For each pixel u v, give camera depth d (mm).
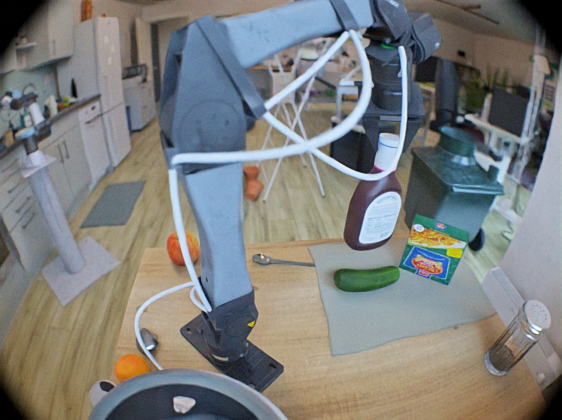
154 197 2372
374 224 542
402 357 449
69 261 1494
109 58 2353
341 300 565
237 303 359
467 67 5495
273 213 2178
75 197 2080
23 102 995
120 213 2152
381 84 349
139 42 4025
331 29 239
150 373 254
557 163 579
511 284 801
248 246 706
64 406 836
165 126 234
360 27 253
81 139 2135
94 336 1210
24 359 965
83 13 1837
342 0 222
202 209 270
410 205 1939
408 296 567
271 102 238
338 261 661
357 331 502
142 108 3989
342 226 2052
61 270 1561
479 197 1483
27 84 1512
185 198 2353
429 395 378
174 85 252
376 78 346
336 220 2112
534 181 2992
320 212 2196
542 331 293
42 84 1915
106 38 2173
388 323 512
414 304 548
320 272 631
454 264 551
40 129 1125
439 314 519
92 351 1133
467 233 532
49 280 1470
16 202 1271
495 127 1971
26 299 1313
